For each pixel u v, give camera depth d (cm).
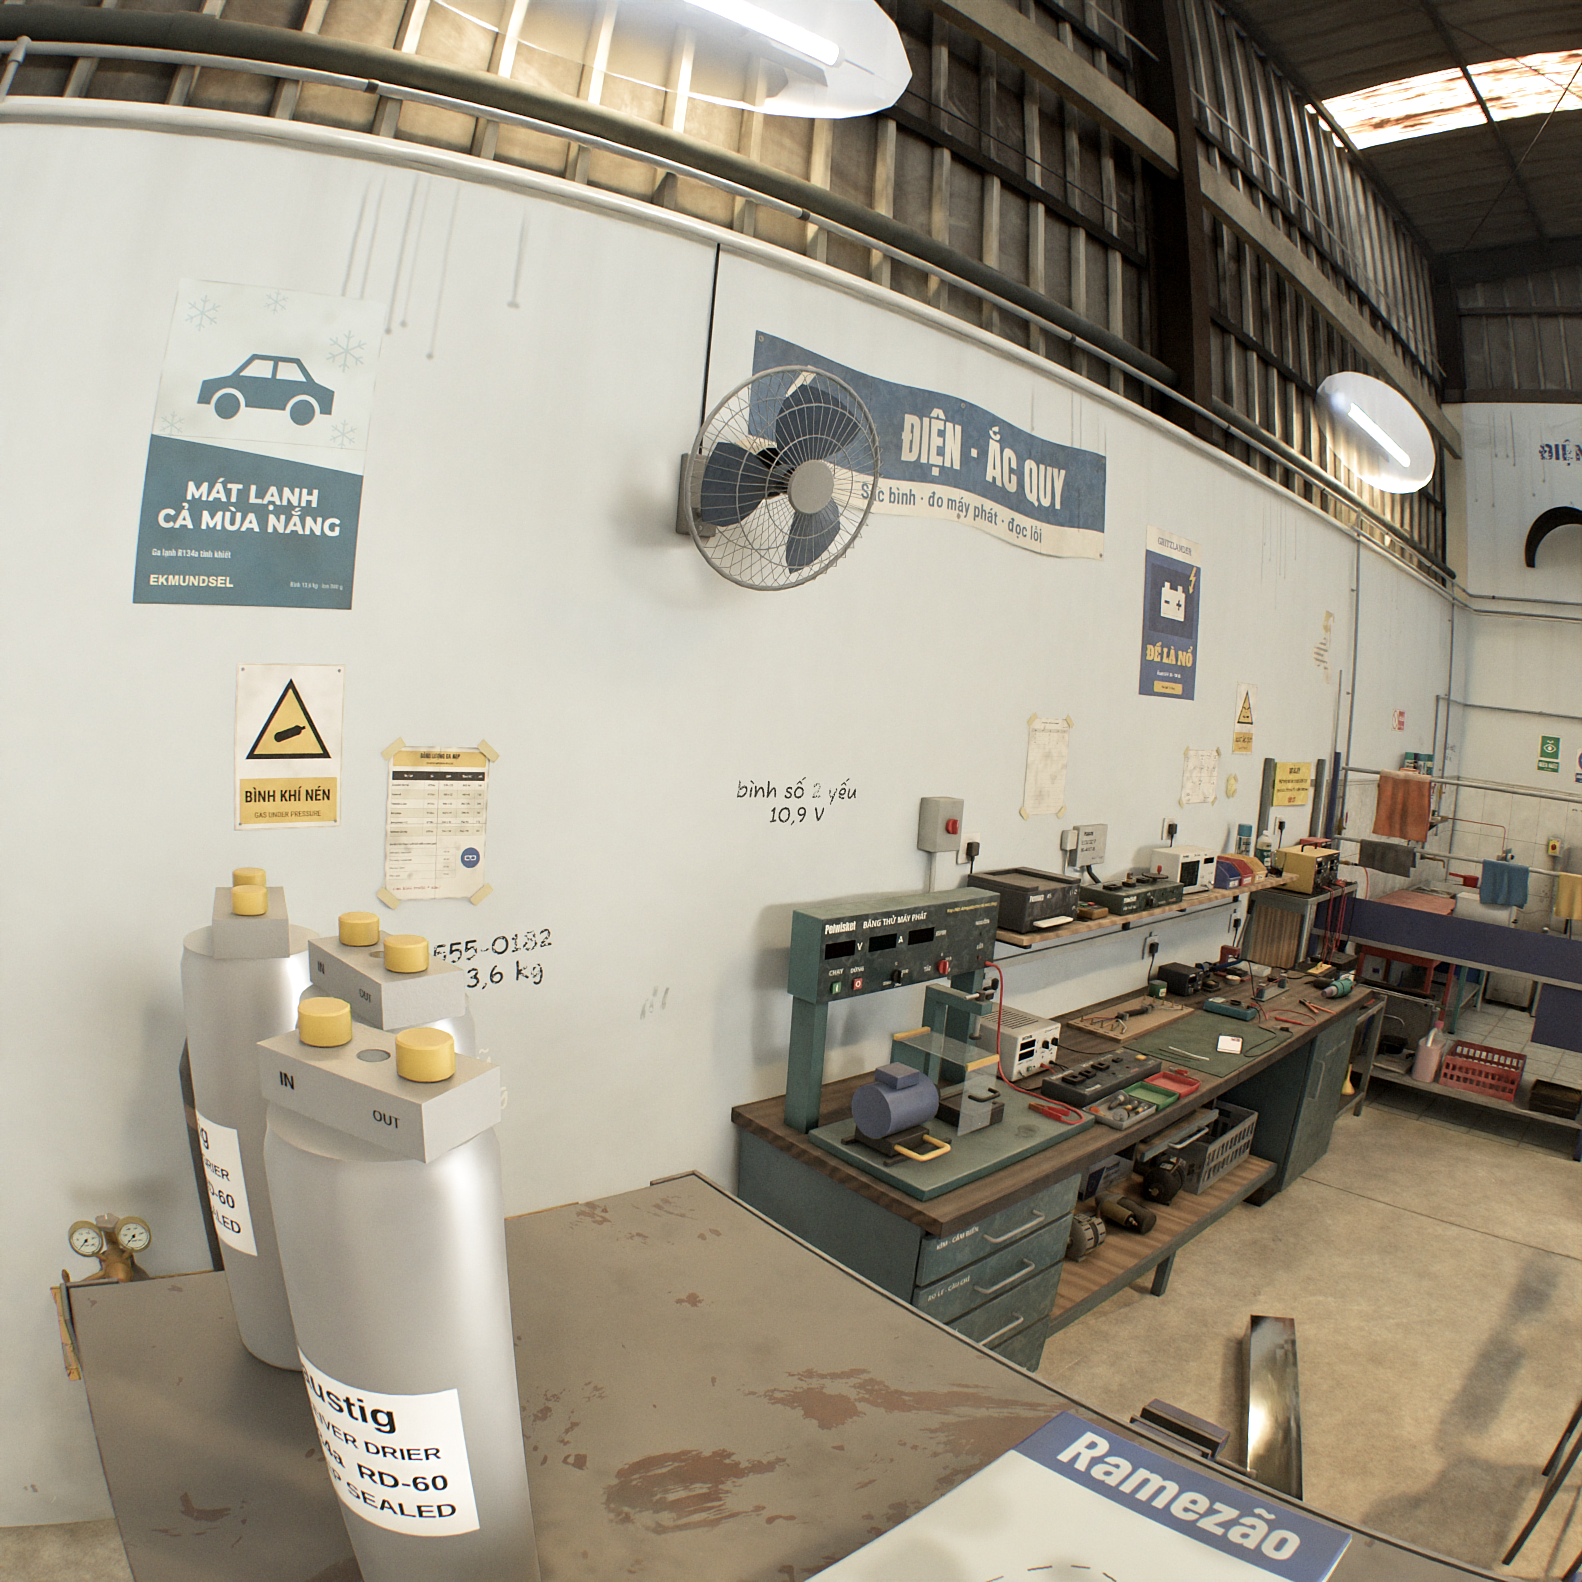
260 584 161.4
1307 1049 337.2
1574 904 368.2
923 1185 202.3
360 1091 21.4
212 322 145.9
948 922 251.5
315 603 168.6
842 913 230.6
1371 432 459.8
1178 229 347.1
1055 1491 25.4
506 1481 23.4
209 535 153.7
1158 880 328.2
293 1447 31.1
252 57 144.9
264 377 154.6
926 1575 22.0
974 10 254.0
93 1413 28.9
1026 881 285.6
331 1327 20.8
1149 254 352.2
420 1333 21.1
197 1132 145.2
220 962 33.4
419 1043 21.9
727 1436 36.6
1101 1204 304.9
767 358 223.6
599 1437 35.7
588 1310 45.3
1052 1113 238.5
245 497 156.8
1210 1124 363.6
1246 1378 234.6
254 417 155.0
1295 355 465.3
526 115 187.2
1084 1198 321.3
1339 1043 355.7
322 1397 21.5
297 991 35.0
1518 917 635.6
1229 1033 312.0
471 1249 22.1
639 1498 32.1
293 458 161.2
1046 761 307.7
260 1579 23.4
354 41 156.6
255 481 157.4
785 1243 53.7
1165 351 360.1
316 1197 20.3
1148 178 349.6
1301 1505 29.6
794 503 186.9
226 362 149.4
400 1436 21.2
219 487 153.3
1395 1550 25.4
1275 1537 21.7
